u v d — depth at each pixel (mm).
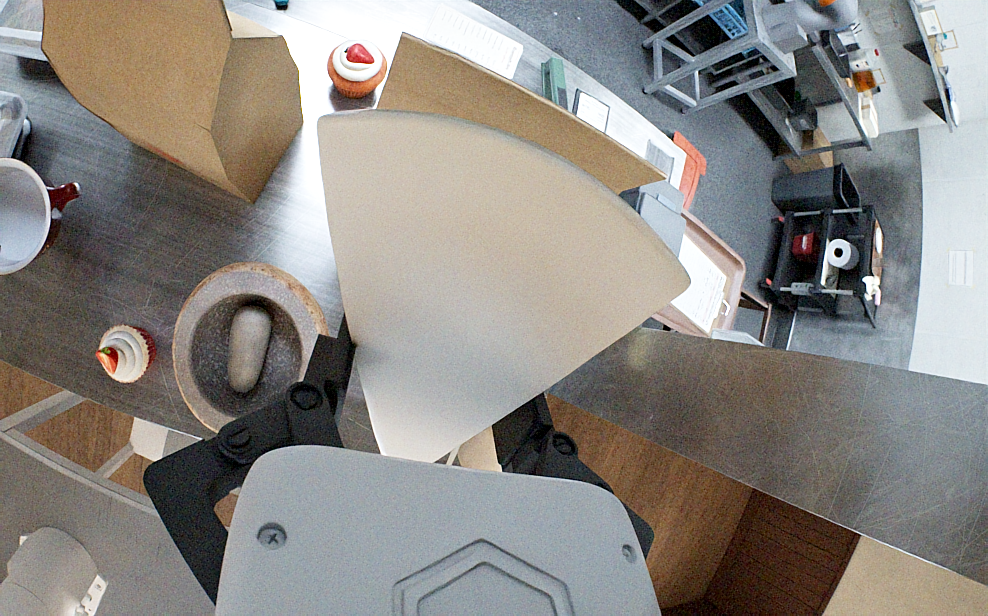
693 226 1091
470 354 123
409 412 136
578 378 554
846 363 243
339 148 91
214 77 182
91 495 392
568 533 84
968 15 831
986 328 1306
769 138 2572
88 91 182
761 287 2635
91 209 308
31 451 345
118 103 193
